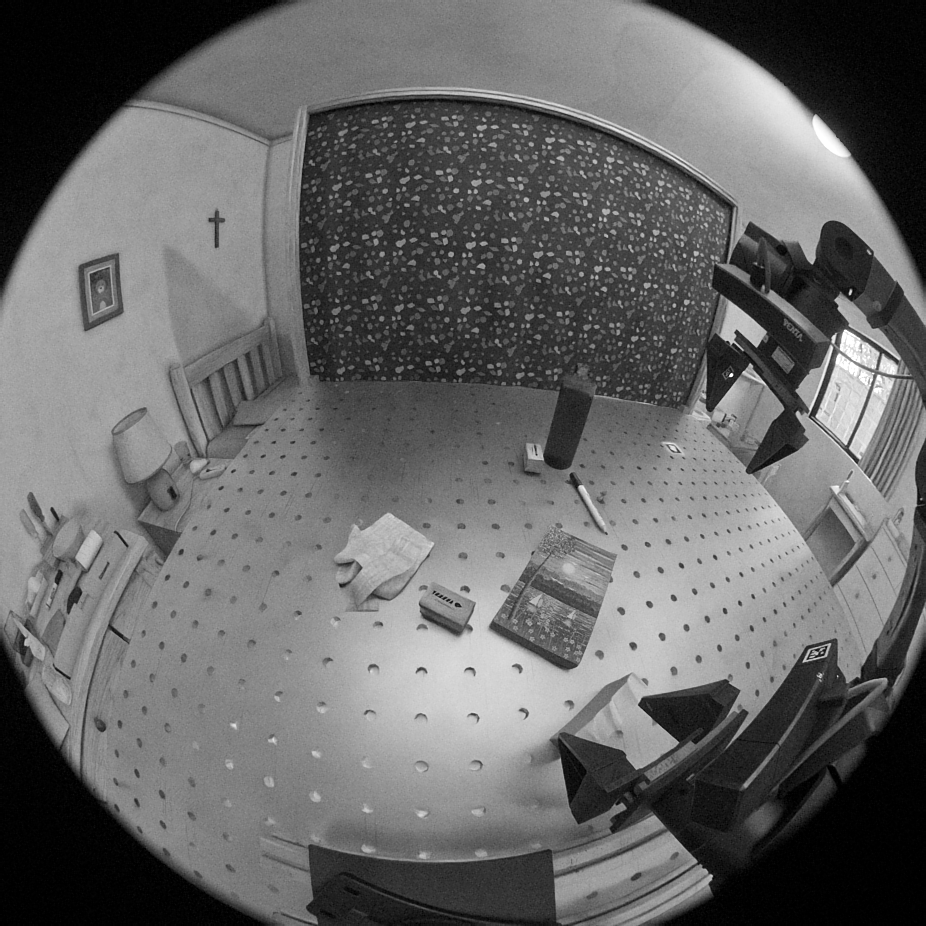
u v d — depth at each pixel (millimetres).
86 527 305
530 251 612
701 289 624
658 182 426
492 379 834
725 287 146
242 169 675
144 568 374
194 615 228
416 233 569
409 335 743
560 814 119
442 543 384
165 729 96
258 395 1574
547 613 287
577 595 305
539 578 324
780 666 176
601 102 464
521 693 231
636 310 697
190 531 326
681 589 325
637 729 182
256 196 918
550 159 436
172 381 795
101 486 445
